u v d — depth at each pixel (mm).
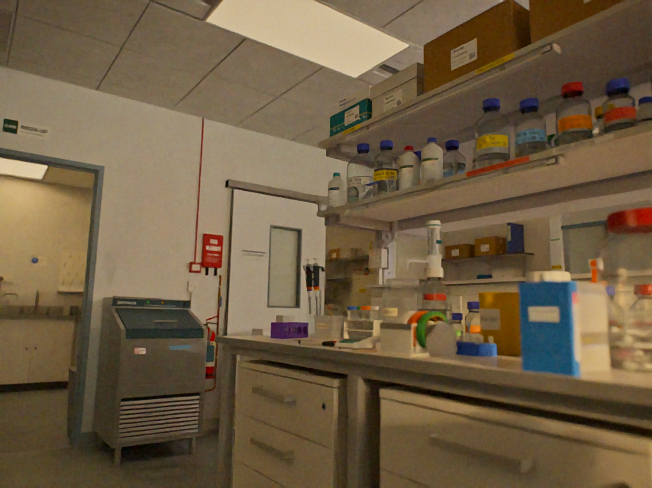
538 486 812
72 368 3909
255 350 1632
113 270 3825
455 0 2690
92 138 3838
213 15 2877
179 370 3412
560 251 4030
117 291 3826
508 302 1184
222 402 1791
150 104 4129
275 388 1510
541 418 841
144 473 3016
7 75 3545
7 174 6395
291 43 3158
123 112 3998
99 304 3741
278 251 4713
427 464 1004
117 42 3186
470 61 1553
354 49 3213
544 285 814
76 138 3770
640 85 1463
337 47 3193
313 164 5068
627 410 715
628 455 710
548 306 805
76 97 3802
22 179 6605
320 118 4351
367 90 2061
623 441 715
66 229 6852
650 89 1584
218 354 4250
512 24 1449
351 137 2019
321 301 4793
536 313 819
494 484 877
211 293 4274
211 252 4271
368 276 6275
